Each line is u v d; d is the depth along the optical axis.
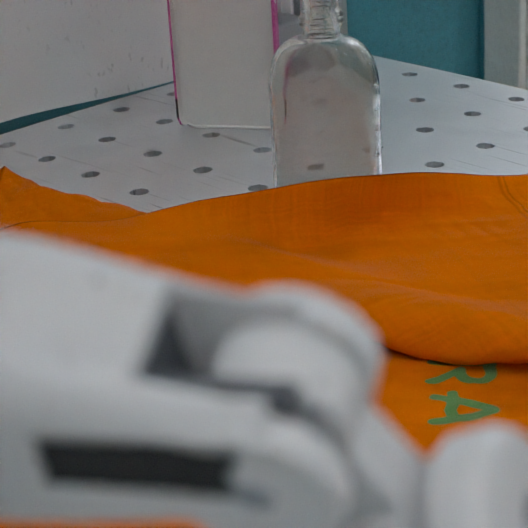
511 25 1.582
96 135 0.878
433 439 0.506
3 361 0.101
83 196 0.725
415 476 0.116
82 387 0.101
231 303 0.108
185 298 0.109
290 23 1.007
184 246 0.641
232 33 0.841
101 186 0.784
